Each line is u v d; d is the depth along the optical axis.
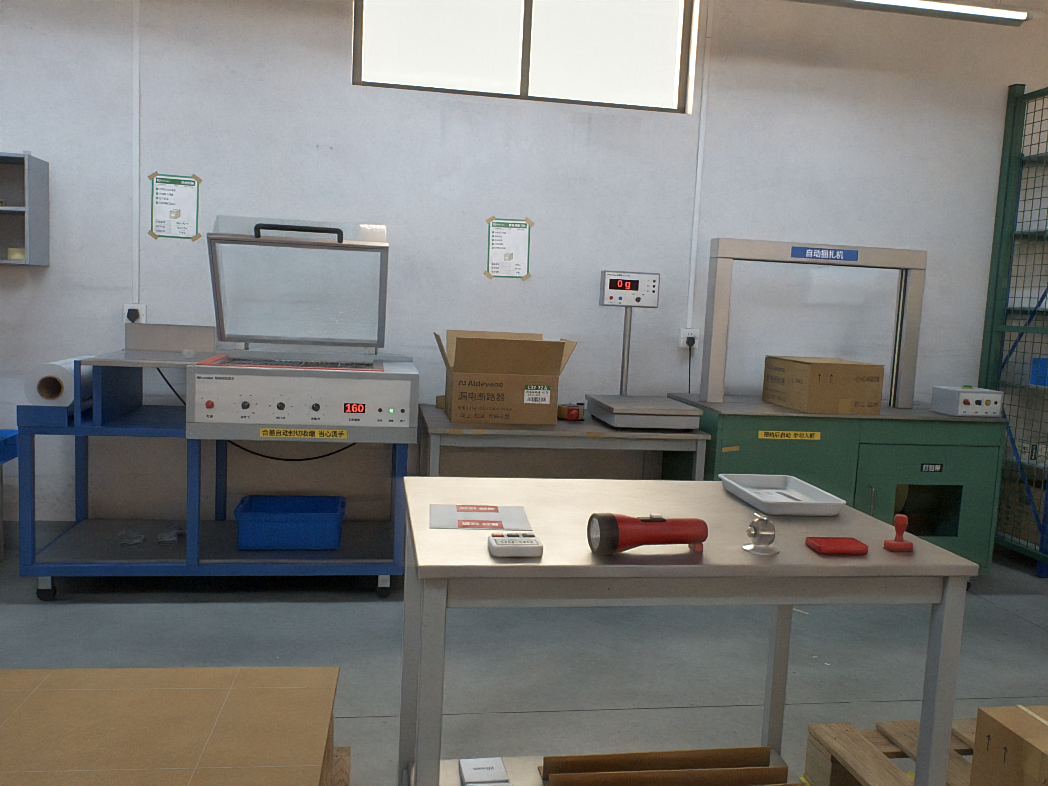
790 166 4.088
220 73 3.644
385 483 3.946
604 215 3.972
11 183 3.554
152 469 3.776
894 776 1.948
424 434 3.884
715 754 1.890
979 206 4.265
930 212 4.227
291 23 3.667
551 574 1.284
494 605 1.296
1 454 3.360
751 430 3.474
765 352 4.170
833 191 4.136
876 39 4.087
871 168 4.154
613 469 4.112
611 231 3.985
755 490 1.863
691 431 3.451
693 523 1.380
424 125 3.800
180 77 3.621
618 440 3.379
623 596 1.327
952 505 3.947
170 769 1.449
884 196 4.180
